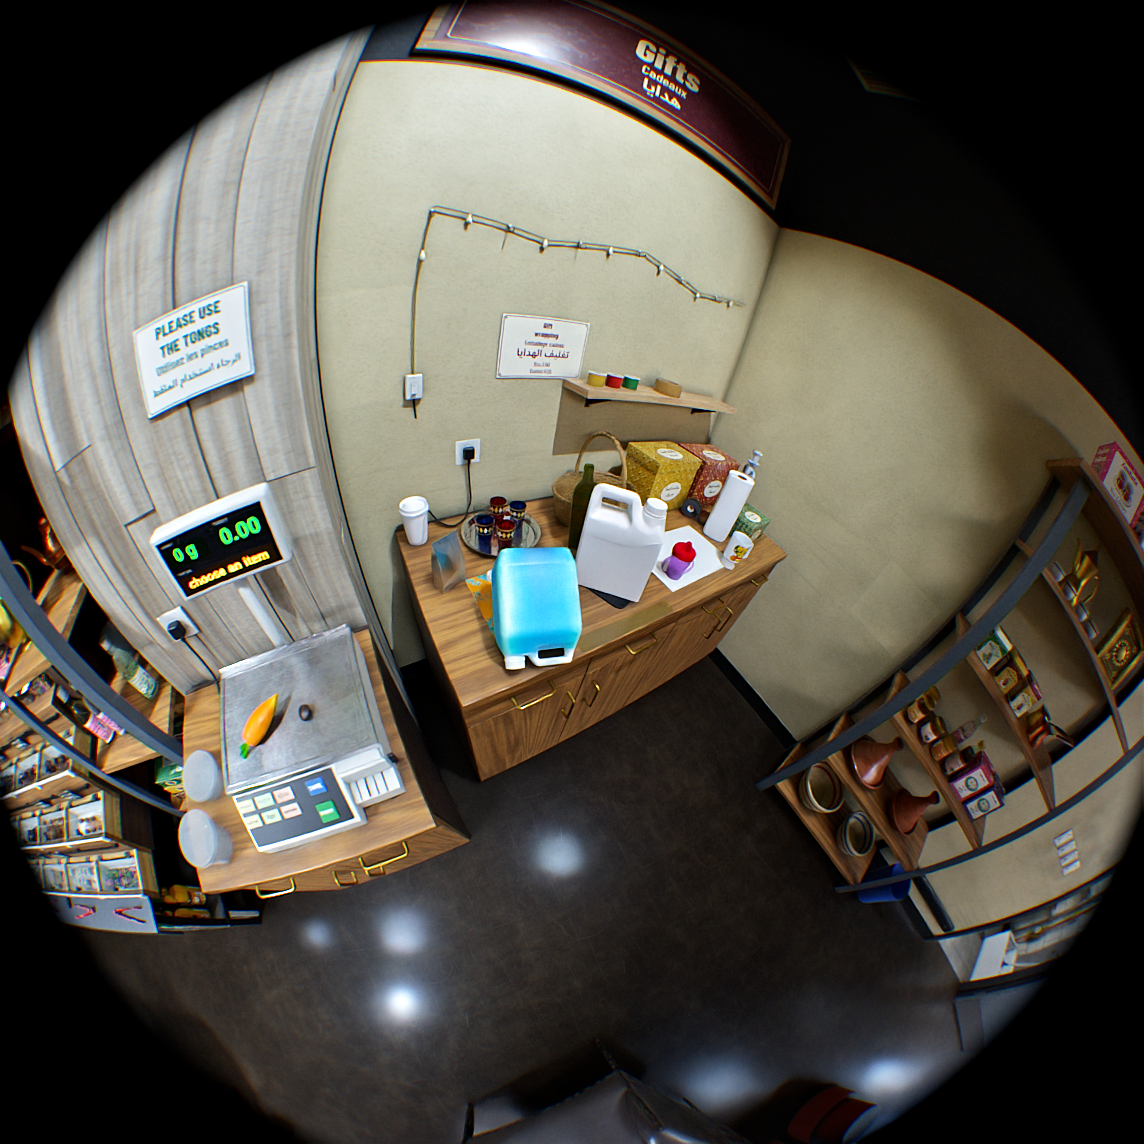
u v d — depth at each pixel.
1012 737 0.519
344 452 0.763
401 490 0.959
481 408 0.918
